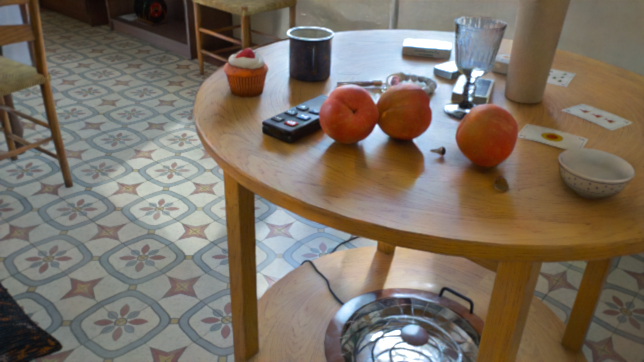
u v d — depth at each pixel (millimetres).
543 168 794
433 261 1613
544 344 1349
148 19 3764
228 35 3628
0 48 2142
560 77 1130
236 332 1253
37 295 1619
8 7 2157
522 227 664
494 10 2465
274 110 941
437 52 1213
